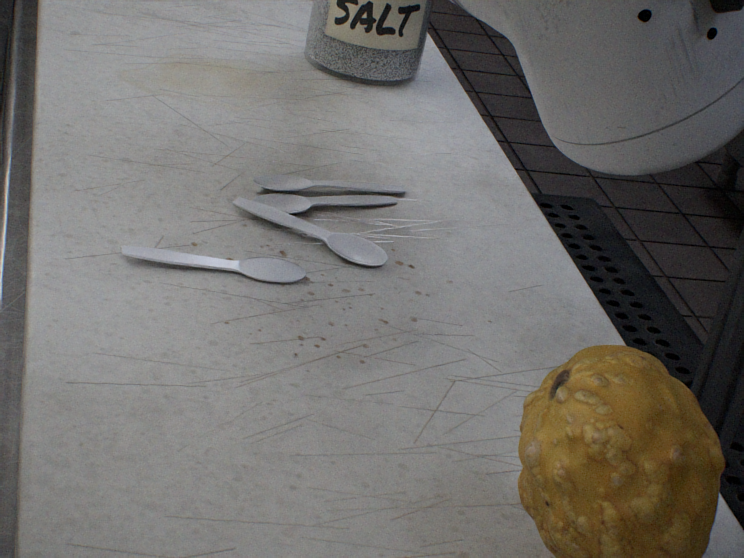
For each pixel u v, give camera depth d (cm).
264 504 47.5
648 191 331.6
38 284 57.4
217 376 53.8
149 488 47.1
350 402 53.9
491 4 61.3
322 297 60.7
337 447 51.2
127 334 55.3
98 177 67.0
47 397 50.6
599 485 43.3
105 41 82.9
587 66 58.9
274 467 49.4
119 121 73.1
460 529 48.3
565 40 58.3
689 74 59.0
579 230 302.2
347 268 63.5
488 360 58.6
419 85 86.1
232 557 44.8
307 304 60.0
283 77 83.1
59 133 70.5
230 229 64.7
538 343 60.7
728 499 222.7
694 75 59.2
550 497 44.3
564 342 61.1
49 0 87.4
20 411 52.4
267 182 69.2
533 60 60.8
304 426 52.0
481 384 56.8
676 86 59.2
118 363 53.4
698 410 45.2
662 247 305.3
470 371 57.6
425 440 52.6
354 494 48.7
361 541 46.7
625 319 270.0
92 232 62.1
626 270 289.1
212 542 45.3
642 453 43.2
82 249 60.6
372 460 50.9
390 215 69.2
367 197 70.0
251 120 76.5
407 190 72.2
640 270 290.3
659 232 312.0
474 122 82.3
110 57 80.8
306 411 52.9
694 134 61.0
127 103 75.4
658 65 58.4
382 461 50.9
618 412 43.4
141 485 47.2
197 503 46.9
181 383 53.0
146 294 58.2
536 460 44.4
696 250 307.2
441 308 61.8
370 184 71.1
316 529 46.8
